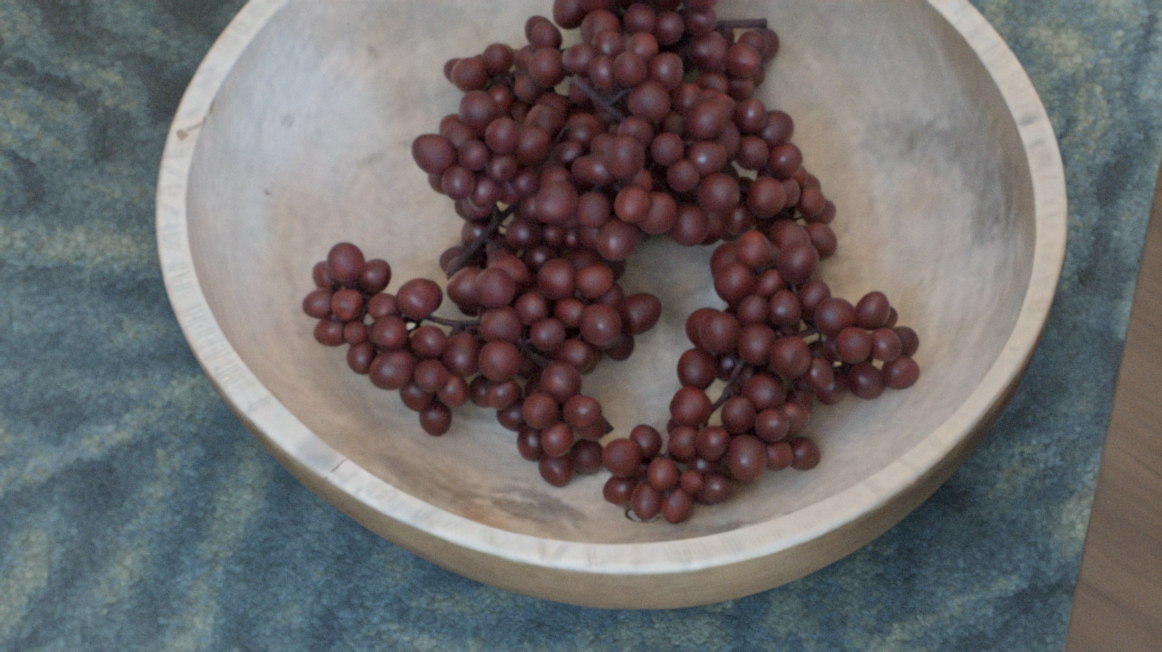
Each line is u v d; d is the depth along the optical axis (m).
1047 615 1.589
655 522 1.573
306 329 1.613
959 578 1.600
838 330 1.557
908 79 1.653
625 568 1.439
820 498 1.566
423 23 1.681
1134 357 1.078
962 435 1.478
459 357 1.562
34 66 1.766
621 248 1.563
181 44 1.775
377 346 1.580
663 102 1.563
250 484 1.626
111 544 1.608
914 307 1.629
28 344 1.670
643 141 1.563
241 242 1.607
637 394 1.630
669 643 1.580
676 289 1.665
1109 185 1.727
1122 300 1.688
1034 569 1.603
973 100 1.618
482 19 1.692
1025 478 1.631
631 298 1.600
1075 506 1.622
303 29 1.634
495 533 1.449
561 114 1.625
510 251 1.615
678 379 1.582
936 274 1.630
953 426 1.480
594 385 1.633
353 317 1.577
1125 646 1.213
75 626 1.583
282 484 1.627
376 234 1.658
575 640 1.580
